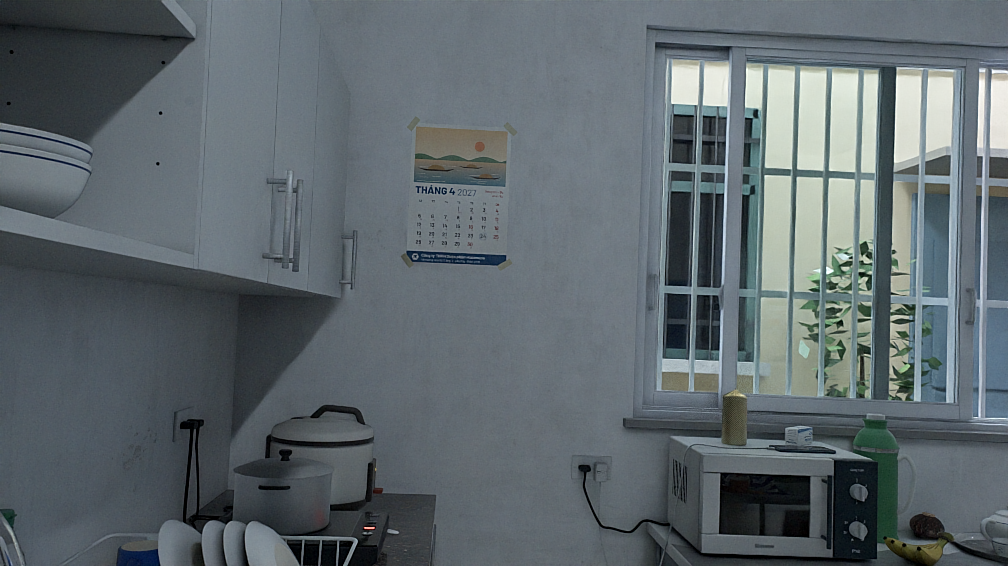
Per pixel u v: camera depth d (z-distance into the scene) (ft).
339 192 7.565
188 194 3.488
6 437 4.022
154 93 3.498
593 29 8.449
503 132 8.346
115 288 5.190
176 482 6.525
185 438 6.688
